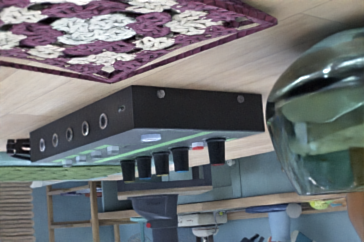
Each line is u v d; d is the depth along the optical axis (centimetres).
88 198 461.7
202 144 49.8
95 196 371.0
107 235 465.8
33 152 55.7
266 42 32.8
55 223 419.9
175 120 41.9
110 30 27.4
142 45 30.1
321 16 28.8
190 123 42.6
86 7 24.1
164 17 26.2
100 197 468.2
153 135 42.8
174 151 51.4
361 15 29.0
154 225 251.0
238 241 355.4
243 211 349.7
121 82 39.6
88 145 46.5
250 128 45.7
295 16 28.6
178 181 239.3
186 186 239.3
